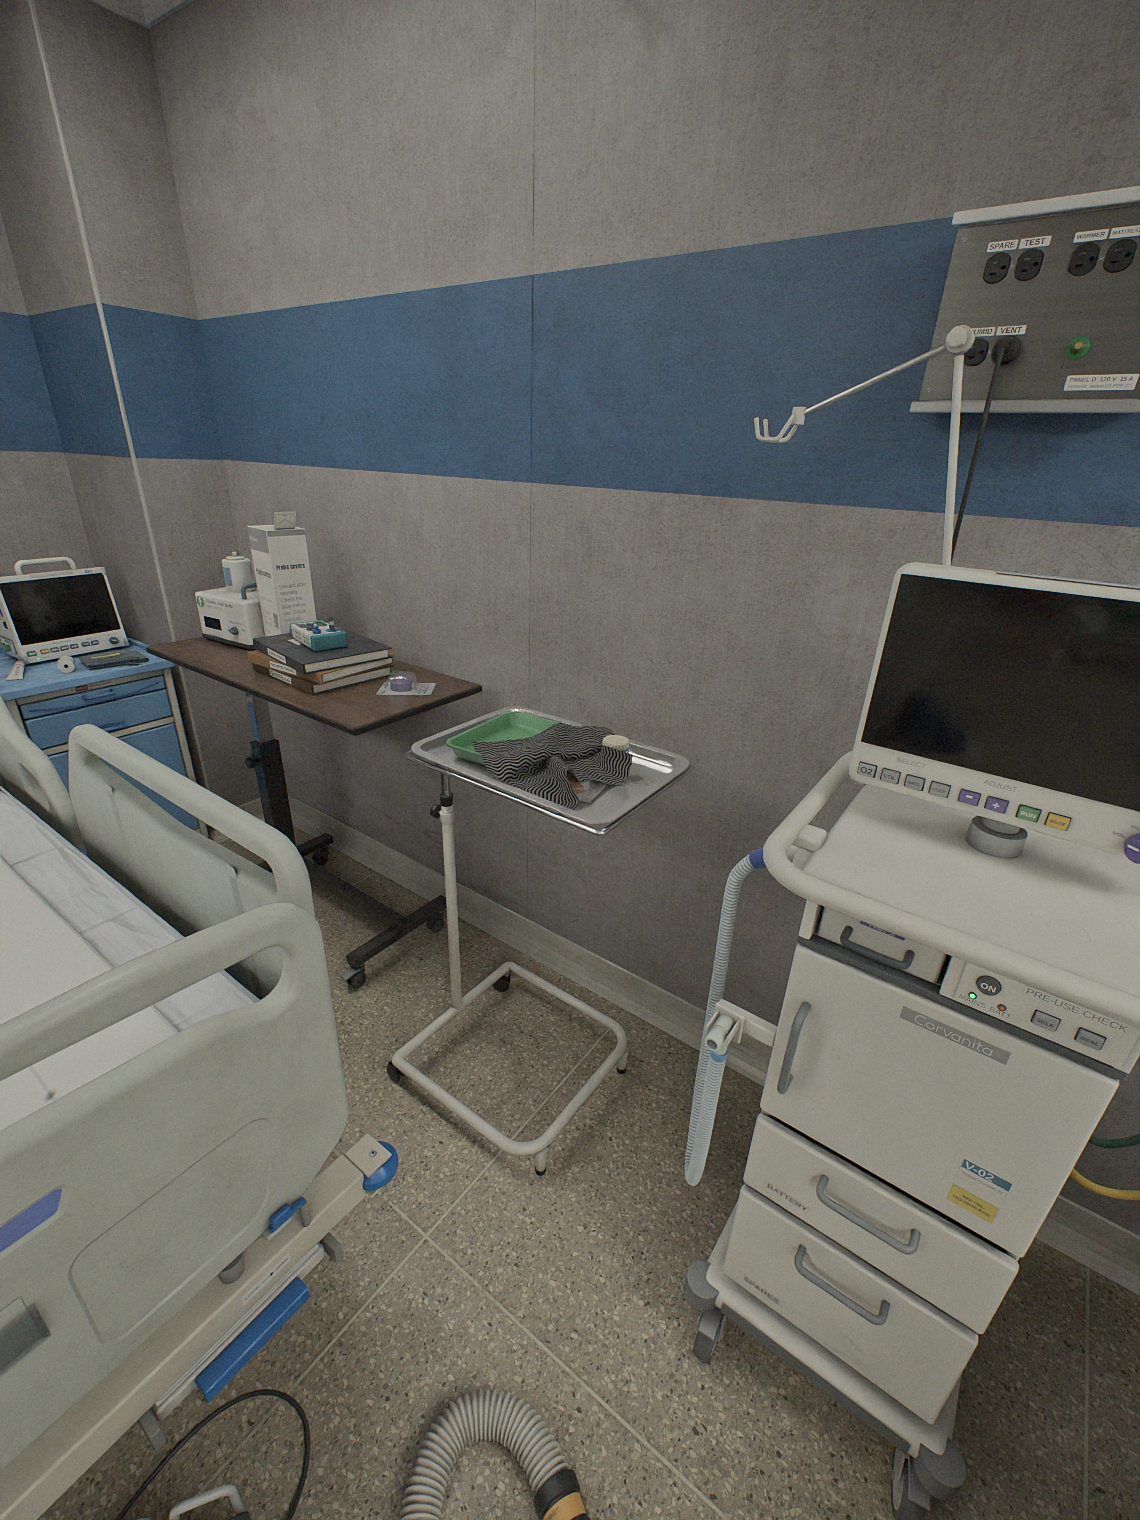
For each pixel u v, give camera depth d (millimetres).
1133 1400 1163
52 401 2292
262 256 1872
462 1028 1849
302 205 1726
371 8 1434
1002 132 933
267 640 1822
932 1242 863
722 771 1535
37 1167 681
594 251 1321
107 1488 1018
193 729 2486
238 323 2025
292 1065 928
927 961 759
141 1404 862
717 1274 1159
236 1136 885
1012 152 934
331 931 2196
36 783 1691
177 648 2009
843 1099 873
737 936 1664
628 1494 1033
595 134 1249
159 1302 859
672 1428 1105
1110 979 647
